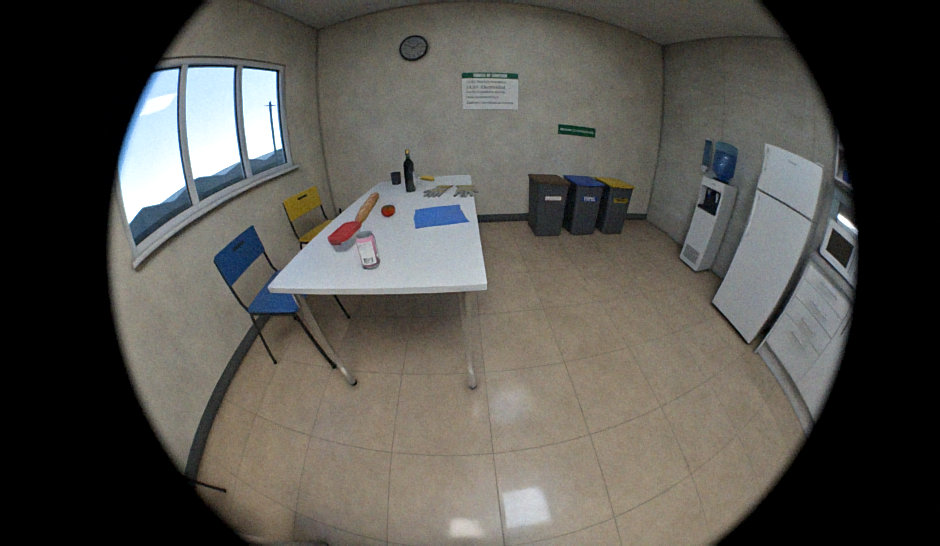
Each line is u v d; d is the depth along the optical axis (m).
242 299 1.087
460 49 1.856
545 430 0.847
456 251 0.817
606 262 2.056
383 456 0.712
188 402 0.351
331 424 0.797
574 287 1.759
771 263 0.766
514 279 1.874
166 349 0.328
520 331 1.403
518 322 1.470
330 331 1.343
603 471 0.617
